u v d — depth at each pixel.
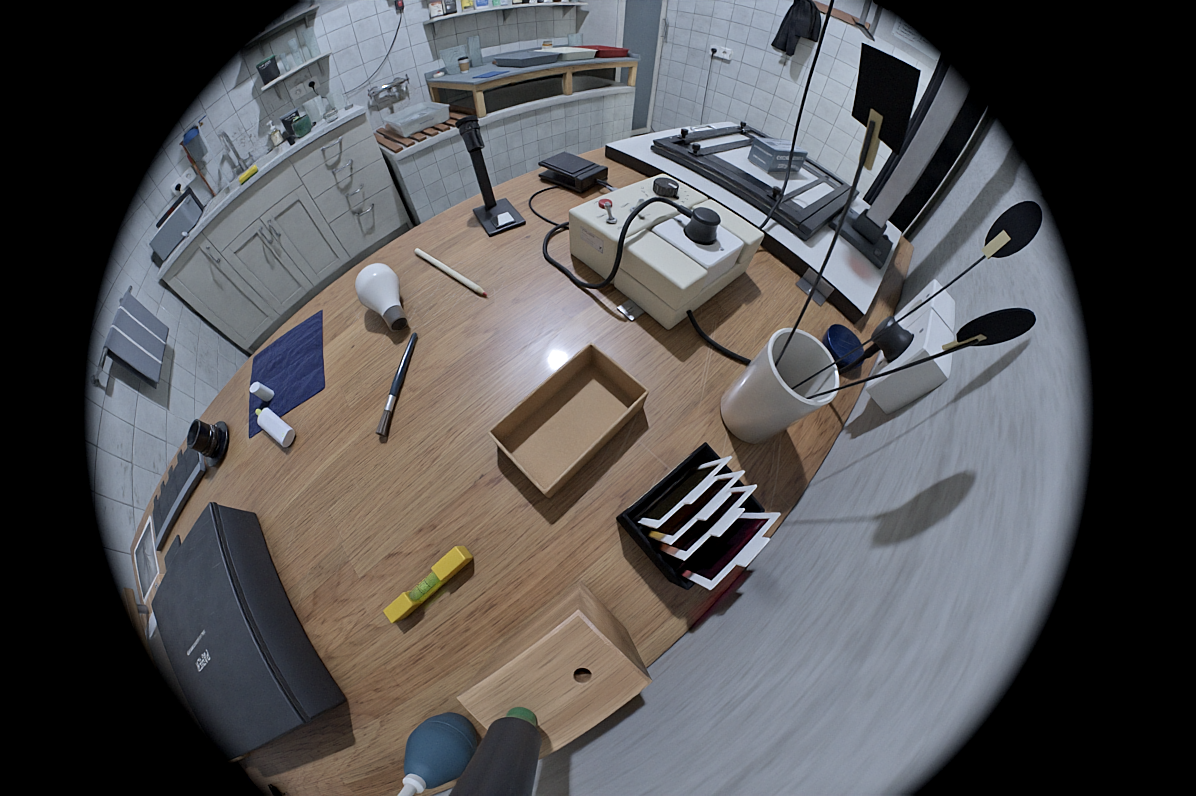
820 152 1.357
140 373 0.371
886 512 0.147
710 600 0.248
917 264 0.417
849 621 0.108
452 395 0.319
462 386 0.323
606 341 0.346
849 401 0.326
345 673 0.201
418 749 0.133
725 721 0.111
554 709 0.125
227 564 0.167
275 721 0.109
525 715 0.117
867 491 0.184
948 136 0.274
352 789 0.130
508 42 1.216
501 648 0.199
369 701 0.192
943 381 0.163
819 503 0.241
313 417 0.306
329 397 0.316
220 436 0.276
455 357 0.337
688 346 0.347
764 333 0.359
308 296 1.412
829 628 0.117
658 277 0.303
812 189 0.462
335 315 0.364
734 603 0.224
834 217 0.451
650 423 0.311
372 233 1.425
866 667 0.076
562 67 1.151
